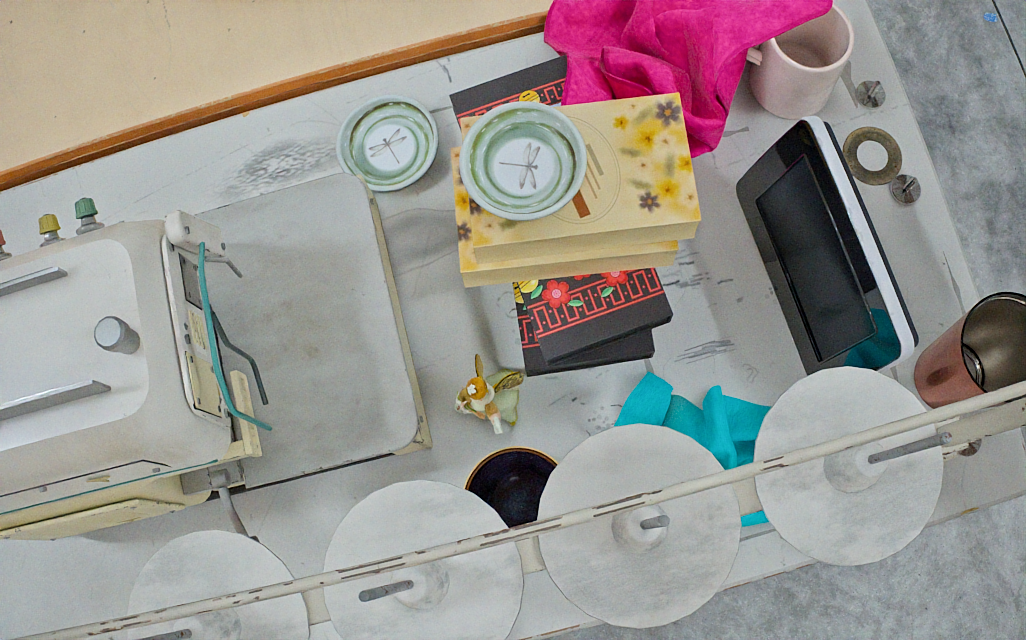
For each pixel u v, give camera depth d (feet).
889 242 2.961
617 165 2.545
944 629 5.083
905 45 5.761
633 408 2.821
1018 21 5.775
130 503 2.397
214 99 3.123
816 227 2.662
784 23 2.744
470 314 2.965
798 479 2.188
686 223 2.533
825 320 2.728
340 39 3.145
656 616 2.141
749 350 2.912
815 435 2.206
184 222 2.174
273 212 2.688
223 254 2.448
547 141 2.530
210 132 3.117
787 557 2.790
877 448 2.020
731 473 0.757
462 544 0.755
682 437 2.210
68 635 0.750
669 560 2.165
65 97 3.154
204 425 2.173
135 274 2.079
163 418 2.048
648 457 2.211
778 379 2.892
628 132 2.563
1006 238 5.499
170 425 2.061
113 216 3.075
